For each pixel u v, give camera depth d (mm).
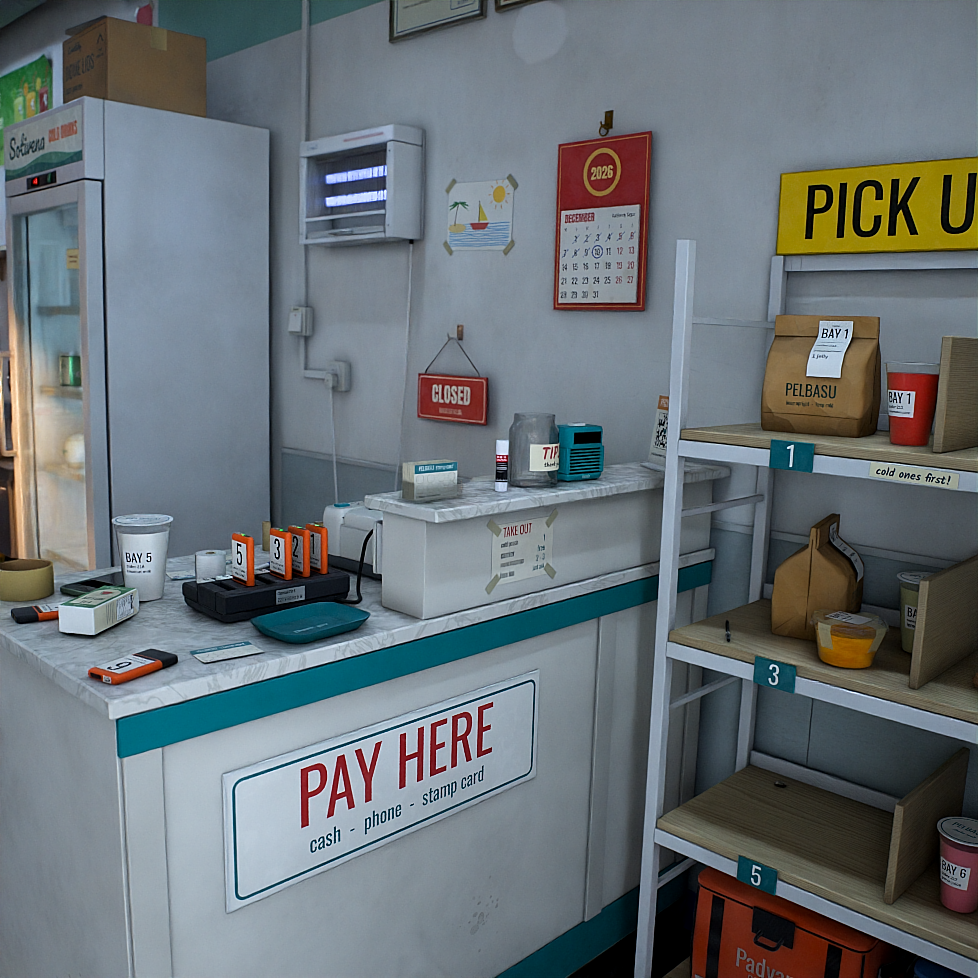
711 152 1988
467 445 2565
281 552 1514
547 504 1599
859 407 1587
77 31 2741
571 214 2225
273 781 1306
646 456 2172
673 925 2148
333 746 1374
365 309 2807
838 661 1543
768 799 1866
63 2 4039
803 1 1818
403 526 1491
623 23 2106
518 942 1753
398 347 2721
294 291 3041
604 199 2164
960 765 1672
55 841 1319
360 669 1386
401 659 1442
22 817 1405
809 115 1834
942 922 1460
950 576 1495
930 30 1663
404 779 1484
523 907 1750
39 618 1406
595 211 2177
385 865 1485
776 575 1705
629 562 1850
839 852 1669
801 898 1583
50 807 1318
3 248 4165
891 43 1712
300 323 2968
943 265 1661
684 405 1674
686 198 2040
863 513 1835
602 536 1778
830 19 1785
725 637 1698
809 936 1647
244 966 1314
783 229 1850
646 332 2142
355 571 1745
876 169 1714
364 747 1417
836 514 1800
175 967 1234
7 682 1390
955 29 1633
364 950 1475
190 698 1193
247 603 1436
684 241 1628
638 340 2159
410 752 1486
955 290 1680
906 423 1484
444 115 2514
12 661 1366
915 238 1678
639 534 1862
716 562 2068
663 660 1737
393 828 1480
